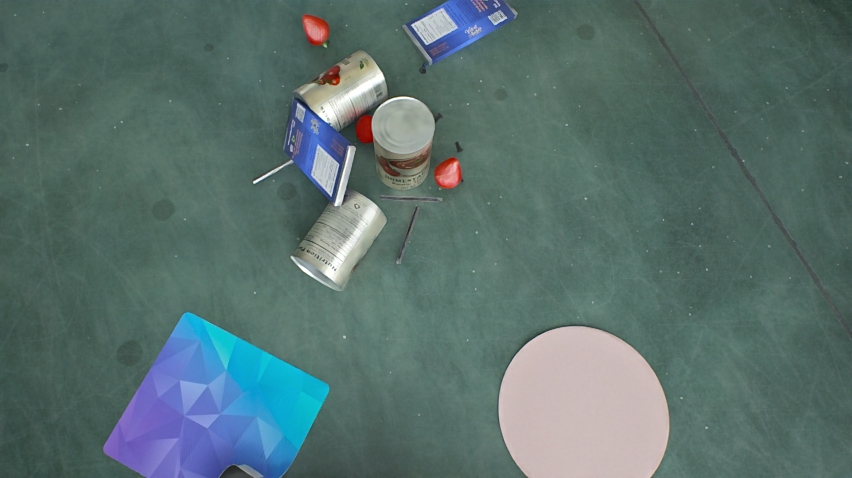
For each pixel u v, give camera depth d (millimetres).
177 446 641
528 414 646
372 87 704
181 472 633
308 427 646
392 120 637
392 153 628
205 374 664
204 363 668
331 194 645
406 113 639
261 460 636
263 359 669
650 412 645
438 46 784
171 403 655
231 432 645
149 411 653
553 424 642
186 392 658
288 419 648
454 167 686
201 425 647
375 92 710
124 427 648
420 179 717
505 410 647
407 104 643
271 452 638
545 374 658
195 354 671
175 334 678
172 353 672
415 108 641
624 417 644
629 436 638
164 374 665
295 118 702
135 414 652
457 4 804
